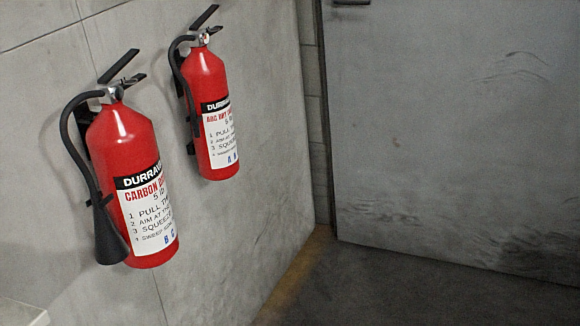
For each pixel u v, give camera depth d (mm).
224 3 1574
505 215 1973
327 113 2128
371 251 2287
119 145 1071
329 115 2071
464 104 1836
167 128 1413
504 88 1756
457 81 1808
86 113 1138
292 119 2095
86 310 1235
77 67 1121
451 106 1858
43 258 1106
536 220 1933
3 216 1010
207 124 1395
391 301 2033
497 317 1921
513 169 1876
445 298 2021
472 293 2030
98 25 1157
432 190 2046
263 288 2055
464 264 2149
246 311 1955
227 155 1453
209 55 1349
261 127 1876
